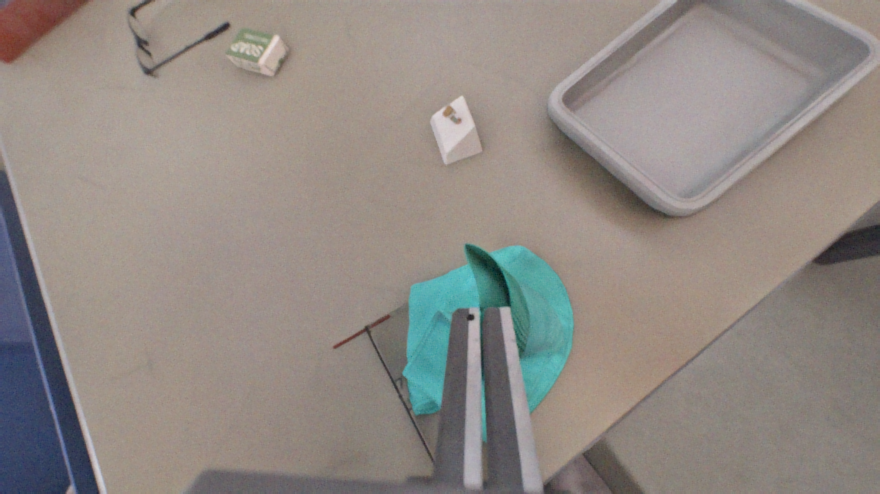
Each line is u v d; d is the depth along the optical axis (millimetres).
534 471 54
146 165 384
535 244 271
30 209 404
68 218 387
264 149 355
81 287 356
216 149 369
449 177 302
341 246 306
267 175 345
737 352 924
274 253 319
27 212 404
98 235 370
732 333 938
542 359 240
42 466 667
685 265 245
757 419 877
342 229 311
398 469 248
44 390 756
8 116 463
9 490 609
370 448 256
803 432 852
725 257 241
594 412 233
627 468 905
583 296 254
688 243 249
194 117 389
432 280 275
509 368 77
